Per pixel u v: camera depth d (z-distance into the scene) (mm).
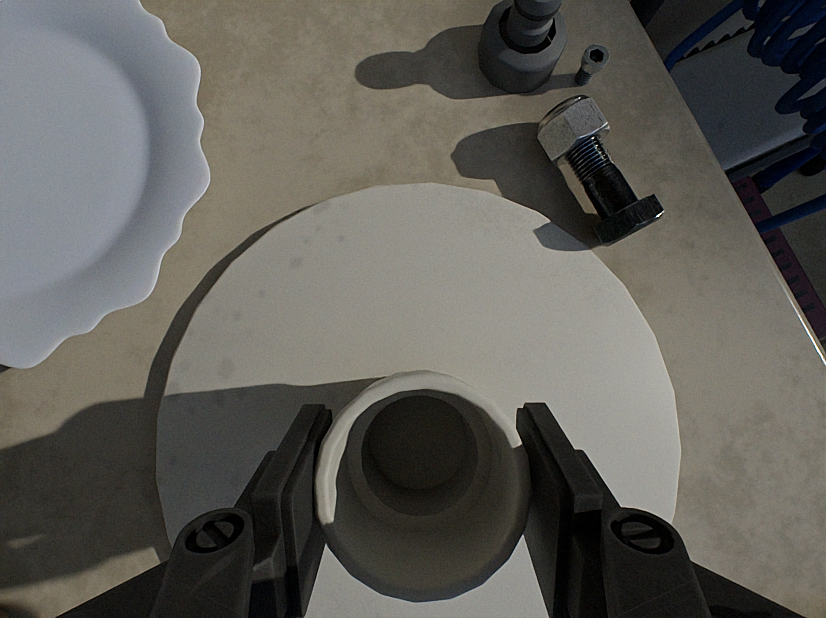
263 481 83
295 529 83
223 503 151
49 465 161
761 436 161
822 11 377
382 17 182
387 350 153
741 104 475
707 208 172
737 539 157
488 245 161
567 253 162
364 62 180
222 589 62
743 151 469
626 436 153
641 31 181
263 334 157
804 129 343
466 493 124
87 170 167
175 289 169
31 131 169
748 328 166
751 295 167
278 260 162
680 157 174
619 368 156
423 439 149
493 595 145
